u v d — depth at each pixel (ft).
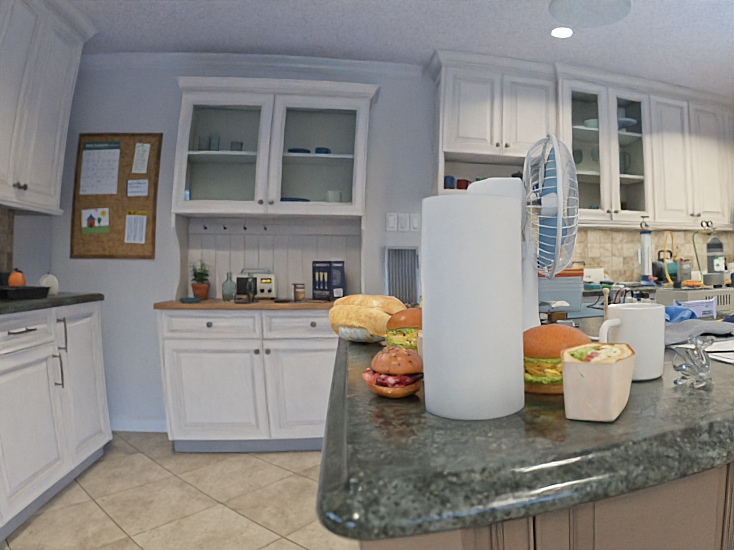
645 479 1.240
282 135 8.278
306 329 7.900
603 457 1.268
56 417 4.552
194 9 6.571
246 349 7.389
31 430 3.904
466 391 1.537
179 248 7.666
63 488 4.563
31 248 6.157
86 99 7.226
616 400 1.506
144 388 7.573
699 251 13.357
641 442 1.338
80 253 7.117
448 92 9.693
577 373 1.525
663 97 11.774
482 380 1.549
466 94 9.842
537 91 10.520
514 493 1.105
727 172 12.510
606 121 11.035
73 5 5.346
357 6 7.430
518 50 9.695
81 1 5.358
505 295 1.617
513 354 1.634
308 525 5.303
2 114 4.180
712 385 1.907
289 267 9.034
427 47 9.323
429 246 1.606
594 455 1.267
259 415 7.384
